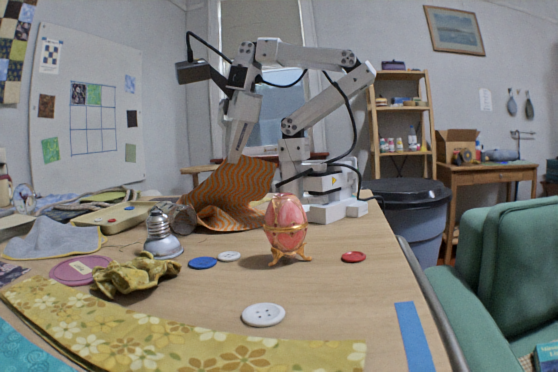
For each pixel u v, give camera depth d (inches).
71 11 46.14
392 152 83.71
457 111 87.32
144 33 78.31
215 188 16.71
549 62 70.47
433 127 78.26
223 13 100.90
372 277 8.62
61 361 3.75
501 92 81.15
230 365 4.67
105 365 4.10
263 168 17.30
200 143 108.92
